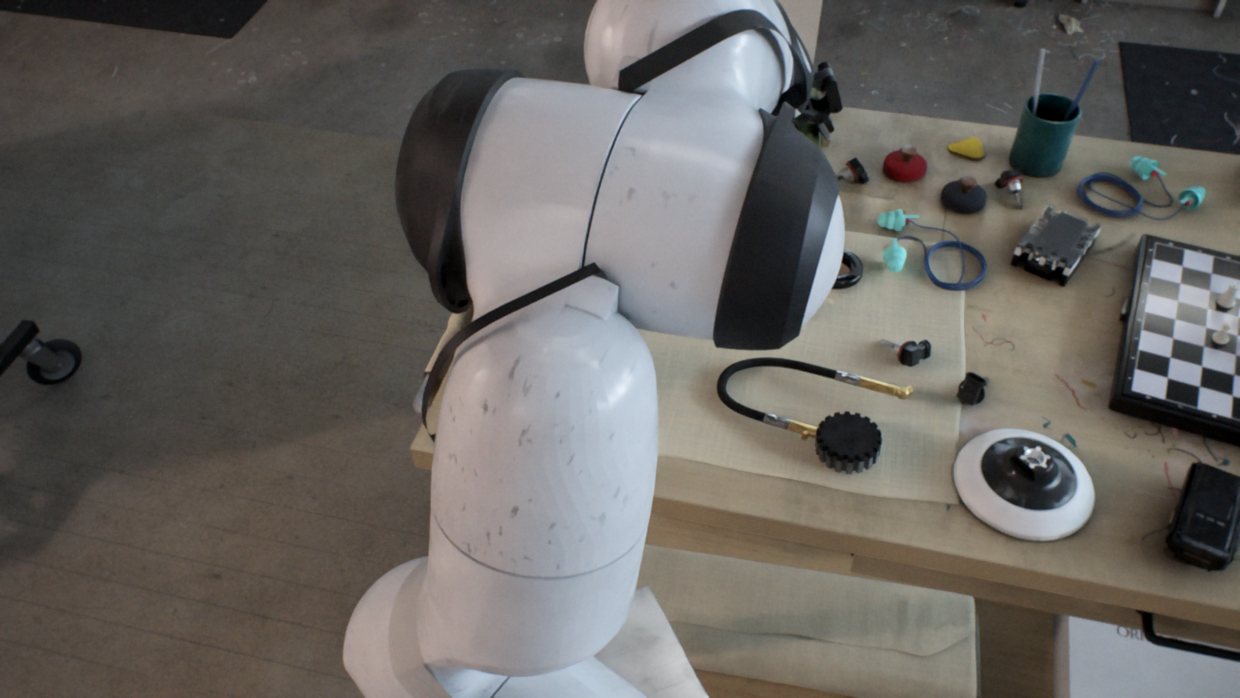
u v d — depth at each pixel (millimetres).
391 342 2581
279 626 2063
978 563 1105
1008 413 1233
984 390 1226
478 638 524
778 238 458
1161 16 3537
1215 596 1065
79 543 2204
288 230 2879
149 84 3390
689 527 1914
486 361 452
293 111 3268
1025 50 3412
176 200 2980
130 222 2918
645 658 1029
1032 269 1389
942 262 1412
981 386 1214
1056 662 1702
